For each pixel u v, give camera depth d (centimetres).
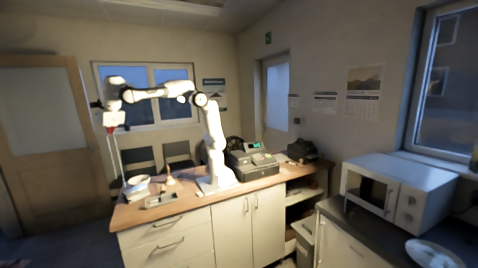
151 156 308.2
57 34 239.5
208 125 134.3
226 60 340.0
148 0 191.4
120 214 117.1
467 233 99.1
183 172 173.0
